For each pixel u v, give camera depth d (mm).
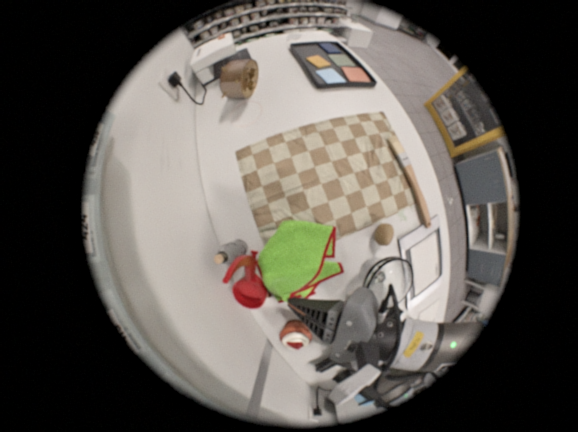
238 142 319
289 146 318
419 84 1287
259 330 296
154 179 161
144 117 124
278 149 318
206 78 298
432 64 1347
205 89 320
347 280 308
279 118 322
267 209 313
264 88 326
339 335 120
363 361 78
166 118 193
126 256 80
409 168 299
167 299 118
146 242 121
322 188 315
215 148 319
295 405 145
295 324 279
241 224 313
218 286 247
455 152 1106
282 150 318
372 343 95
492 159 499
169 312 109
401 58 1315
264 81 327
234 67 211
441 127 1176
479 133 612
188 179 266
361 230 312
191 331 123
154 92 133
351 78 315
